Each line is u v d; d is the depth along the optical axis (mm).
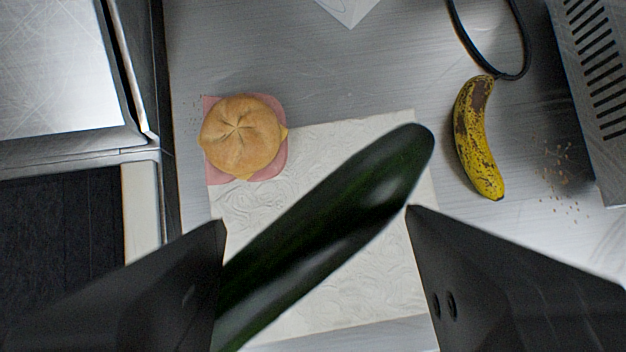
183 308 119
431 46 528
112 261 452
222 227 171
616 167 428
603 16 418
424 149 168
